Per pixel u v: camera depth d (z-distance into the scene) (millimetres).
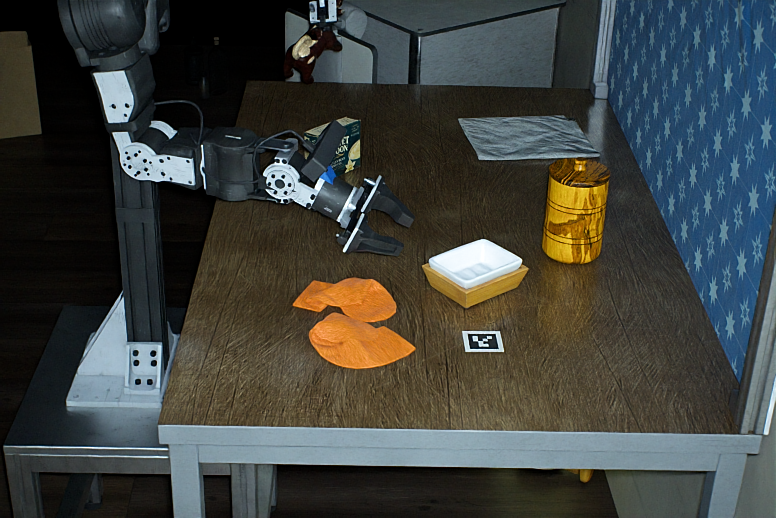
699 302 1792
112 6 1648
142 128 1800
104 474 2657
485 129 2340
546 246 1890
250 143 1750
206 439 1502
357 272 1841
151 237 2010
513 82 2870
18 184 3929
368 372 1605
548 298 1789
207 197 3885
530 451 1529
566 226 1849
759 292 1443
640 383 1601
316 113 2399
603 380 1605
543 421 1521
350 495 2620
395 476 2681
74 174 4008
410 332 1695
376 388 1573
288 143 1746
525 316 1742
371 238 1720
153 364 2111
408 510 2583
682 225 1910
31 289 3346
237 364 1613
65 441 1984
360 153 2234
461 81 2764
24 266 3457
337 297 1751
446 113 2419
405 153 2240
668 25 2023
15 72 4151
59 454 1980
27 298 3303
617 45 2431
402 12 2733
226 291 1780
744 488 1800
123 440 1992
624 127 2350
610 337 1699
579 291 1810
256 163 1775
